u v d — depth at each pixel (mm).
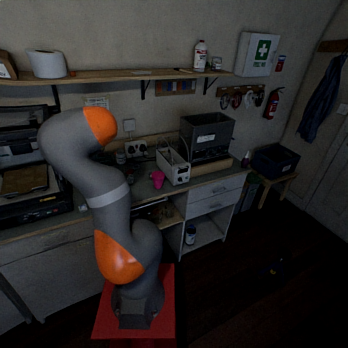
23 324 1485
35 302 1301
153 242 717
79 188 619
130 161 1492
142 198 1235
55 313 1526
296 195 2613
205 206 1603
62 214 1098
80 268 1325
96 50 1240
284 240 2205
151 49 1380
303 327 1573
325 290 1804
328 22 1965
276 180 2328
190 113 1796
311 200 2462
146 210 1631
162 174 1277
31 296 1257
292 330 1549
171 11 1310
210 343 1444
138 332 854
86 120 572
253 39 1547
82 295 1488
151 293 842
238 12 1511
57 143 555
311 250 2123
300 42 1932
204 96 1770
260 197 2737
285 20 1733
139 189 1299
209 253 2017
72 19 1121
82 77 1120
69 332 1444
